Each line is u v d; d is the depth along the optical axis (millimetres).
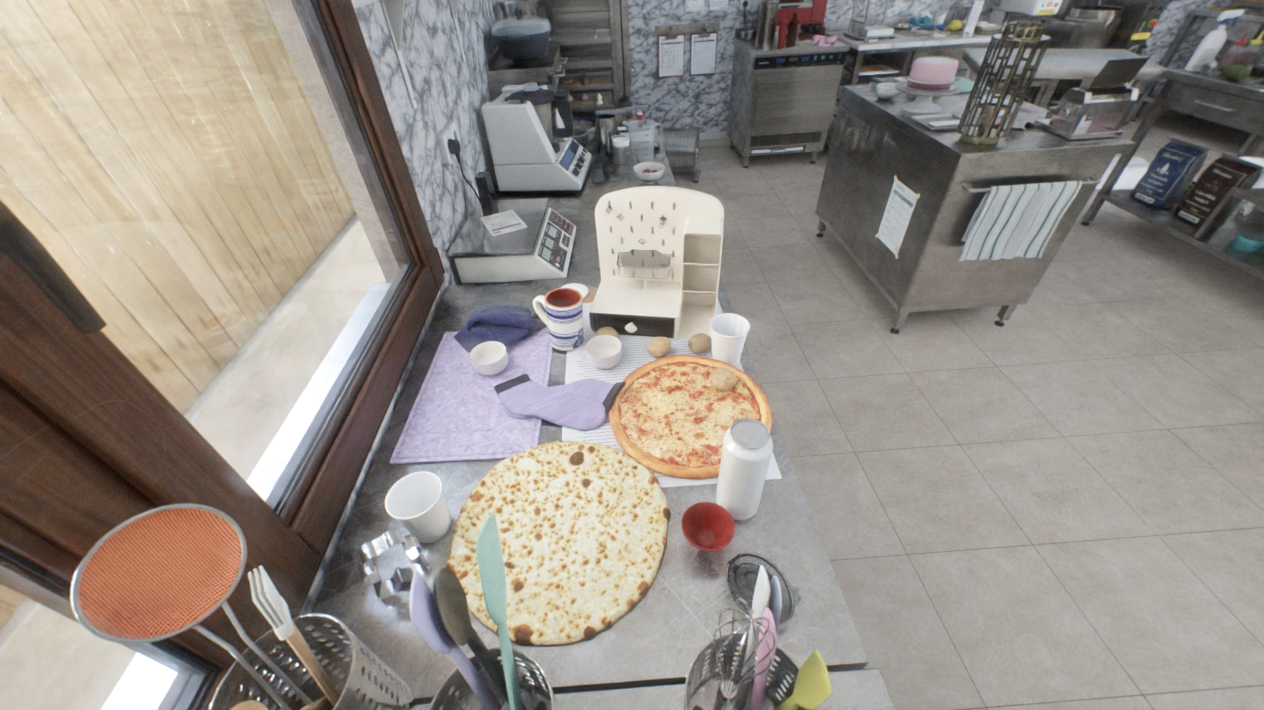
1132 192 2988
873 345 2396
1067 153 1867
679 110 4509
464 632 456
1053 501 1717
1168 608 1439
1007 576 1530
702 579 677
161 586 441
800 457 1910
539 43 1961
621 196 1029
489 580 448
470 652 620
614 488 783
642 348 1062
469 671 474
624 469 811
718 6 3977
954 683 1322
